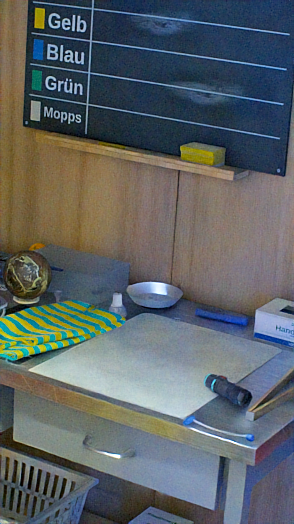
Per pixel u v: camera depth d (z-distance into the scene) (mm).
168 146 3043
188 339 2843
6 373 2608
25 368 2619
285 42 2805
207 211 3042
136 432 2494
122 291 3158
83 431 2570
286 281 2968
